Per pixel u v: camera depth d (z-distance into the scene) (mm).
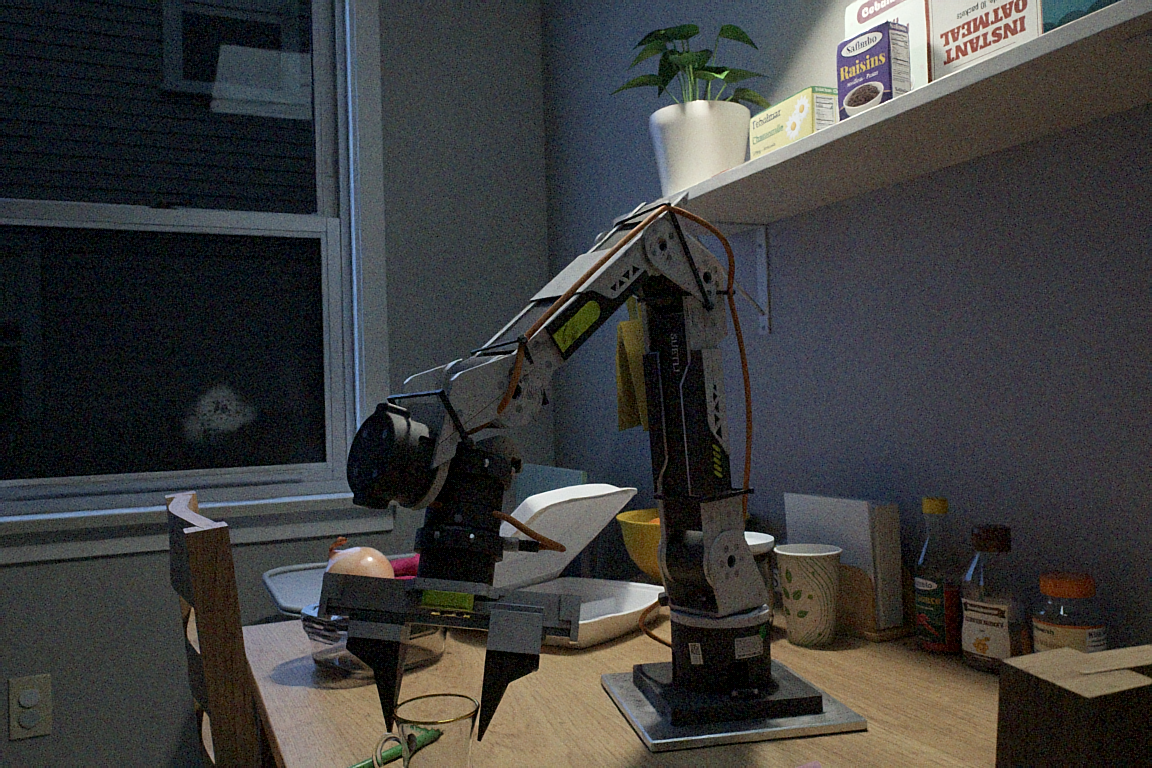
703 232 1467
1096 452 922
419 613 650
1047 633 871
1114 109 882
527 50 2201
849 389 1250
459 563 644
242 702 776
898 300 1164
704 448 822
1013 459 1012
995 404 1032
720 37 1375
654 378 856
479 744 793
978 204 1048
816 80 1300
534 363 701
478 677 988
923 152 1018
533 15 2211
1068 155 944
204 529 770
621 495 1269
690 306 823
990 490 1041
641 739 792
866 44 976
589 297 737
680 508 851
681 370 836
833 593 1069
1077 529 943
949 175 1086
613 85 1874
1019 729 314
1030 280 988
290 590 1623
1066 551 955
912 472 1148
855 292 1236
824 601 1063
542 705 890
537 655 634
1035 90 818
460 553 646
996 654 935
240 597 1891
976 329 1054
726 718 800
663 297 835
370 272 2013
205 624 765
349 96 2037
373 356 2009
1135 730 300
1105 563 915
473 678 985
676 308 846
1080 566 940
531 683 961
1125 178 889
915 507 1145
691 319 823
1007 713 318
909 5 1025
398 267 2053
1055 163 958
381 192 2030
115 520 1761
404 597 654
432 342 2079
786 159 1034
